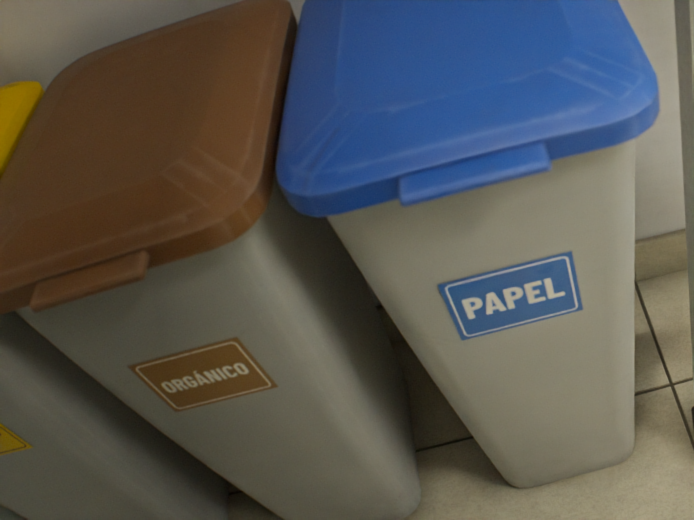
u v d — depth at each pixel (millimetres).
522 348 625
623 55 478
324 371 580
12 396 469
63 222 396
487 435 724
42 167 433
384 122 437
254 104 471
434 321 562
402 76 466
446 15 514
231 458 623
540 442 765
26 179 425
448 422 911
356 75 470
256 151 443
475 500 842
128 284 390
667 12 761
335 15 530
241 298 477
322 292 594
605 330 641
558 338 629
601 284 590
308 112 454
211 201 408
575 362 666
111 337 460
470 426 713
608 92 454
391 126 436
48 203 406
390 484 753
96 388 583
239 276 462
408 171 427
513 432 732
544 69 461
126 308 445
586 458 826
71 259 387
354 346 675
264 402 574
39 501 582
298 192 420
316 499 727
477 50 480
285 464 657
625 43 490
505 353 623
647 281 1050
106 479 591
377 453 704
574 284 579
